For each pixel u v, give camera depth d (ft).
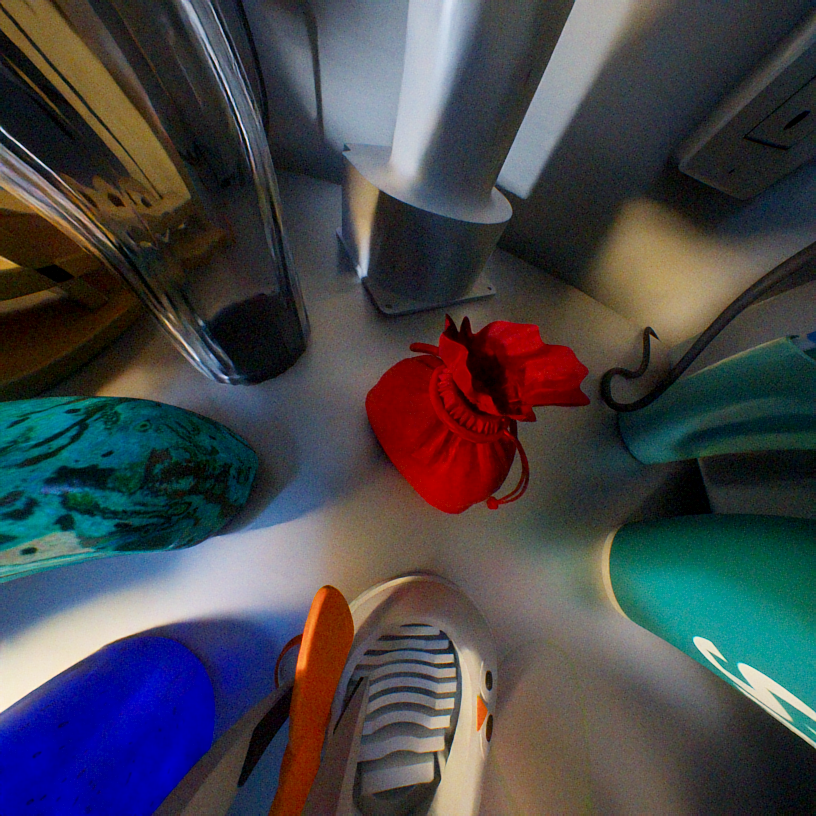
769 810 0.331
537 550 0.426
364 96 0.676
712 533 0.291
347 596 0.333
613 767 0.298
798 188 0.562
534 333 0.222
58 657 0.235
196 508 0.233
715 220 0.632
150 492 0.184
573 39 0.484
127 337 0.419
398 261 0.533
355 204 0.522
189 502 0.222
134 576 0.272
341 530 0.374
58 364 0.340
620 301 0.991
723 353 0.568
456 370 0.221
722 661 0.261
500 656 0.331
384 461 0.440
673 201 0.634
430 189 0.433
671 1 0.446
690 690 0.364
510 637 0.348
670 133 0.538
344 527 0.377
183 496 0.212
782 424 0.326
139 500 0.176
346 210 0.585
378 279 0.606
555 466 0.518
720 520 0.301
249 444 0.360
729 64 0.473
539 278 0.879
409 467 0.346
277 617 0.298
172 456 0.208
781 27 0.452
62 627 0.243
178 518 0.216
